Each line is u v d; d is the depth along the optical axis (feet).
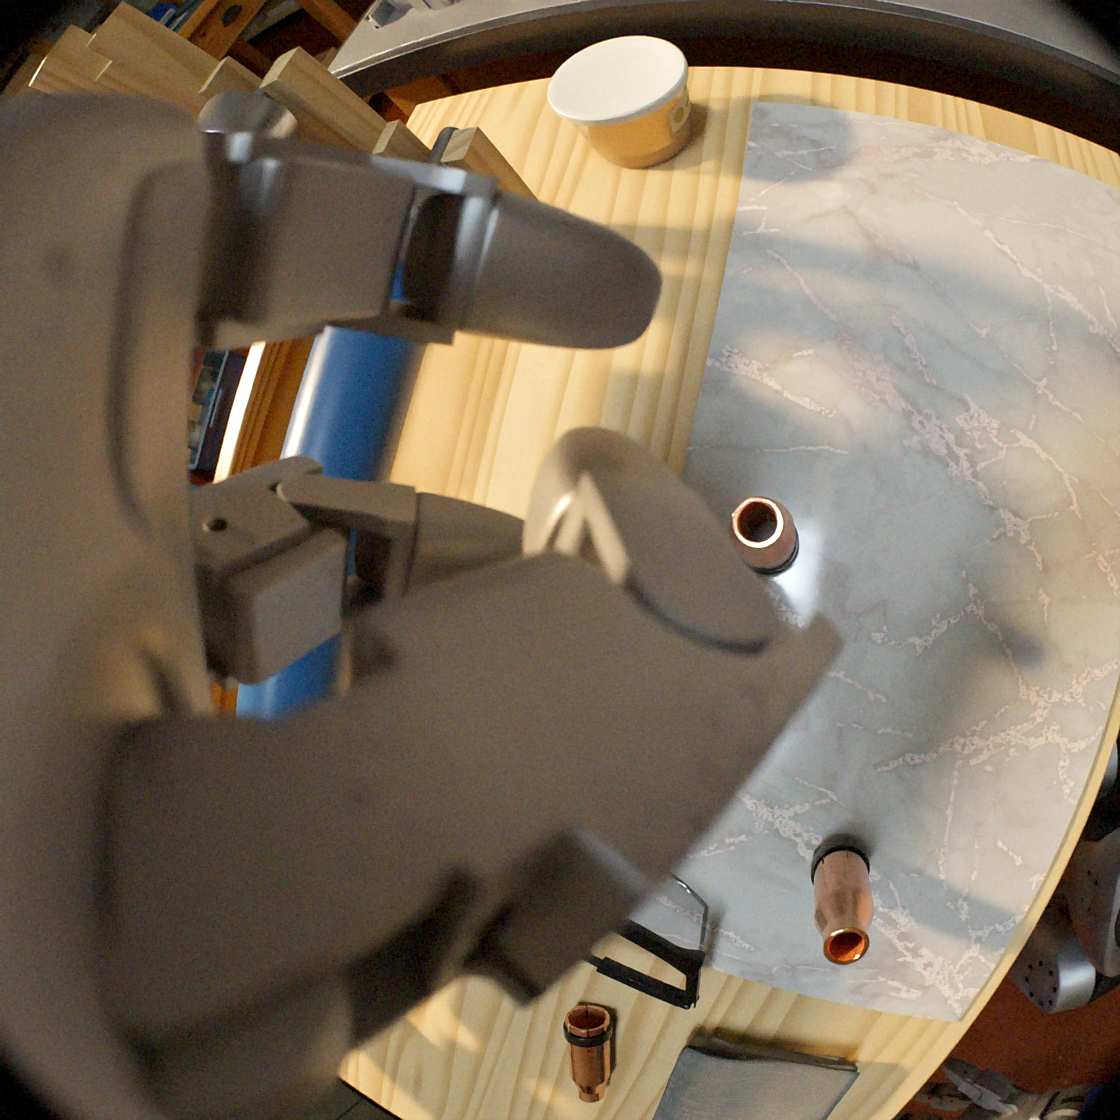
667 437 0.876
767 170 0.815
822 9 0.668
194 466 4.733
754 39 0.926
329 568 0.289
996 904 0.604
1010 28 0.483
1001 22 0.489
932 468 0.708
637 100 0.731
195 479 5.920
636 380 0.900
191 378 0.602
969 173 0.664
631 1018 0.825
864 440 0.750
